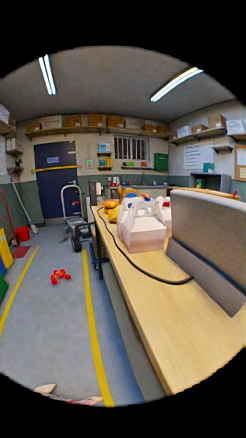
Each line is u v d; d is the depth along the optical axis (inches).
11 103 48.61
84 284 50.21
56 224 122.72
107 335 29.72
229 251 5.38
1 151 66.74
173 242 10.80
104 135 102.17
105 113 93.35
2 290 39.28
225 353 2.47
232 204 4.71
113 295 35.21
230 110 37.42
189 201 7.83
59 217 120.95
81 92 58.56
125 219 13.56
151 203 12.32
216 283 6.20
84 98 66.67
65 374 17.44
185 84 38.69
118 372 18.86
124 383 15.55
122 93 61.84
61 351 24.03
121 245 14.36
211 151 69.71
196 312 5.76
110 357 23.19
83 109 83.28
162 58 20.74
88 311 37.92
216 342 3.47
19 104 53.98
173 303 6.77
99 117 86.96
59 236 97.00
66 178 109.60
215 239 6.35
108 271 45.80
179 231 10.01
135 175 121.87
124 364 21.00
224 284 5.56
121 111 89.63
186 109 69.88
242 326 3.40
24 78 29.06
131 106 80.06
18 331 27.16
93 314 36.82
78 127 86.49
